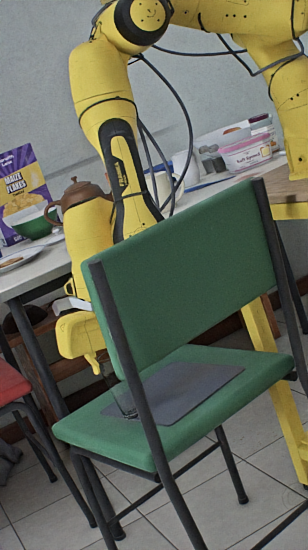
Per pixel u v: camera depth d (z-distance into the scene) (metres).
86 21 2.741
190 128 1.405
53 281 1.752
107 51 1.297
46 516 2.125
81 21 2.733
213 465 2.092
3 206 2.297
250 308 1.665
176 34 2.892
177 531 1.826
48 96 2.711
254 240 1.329
